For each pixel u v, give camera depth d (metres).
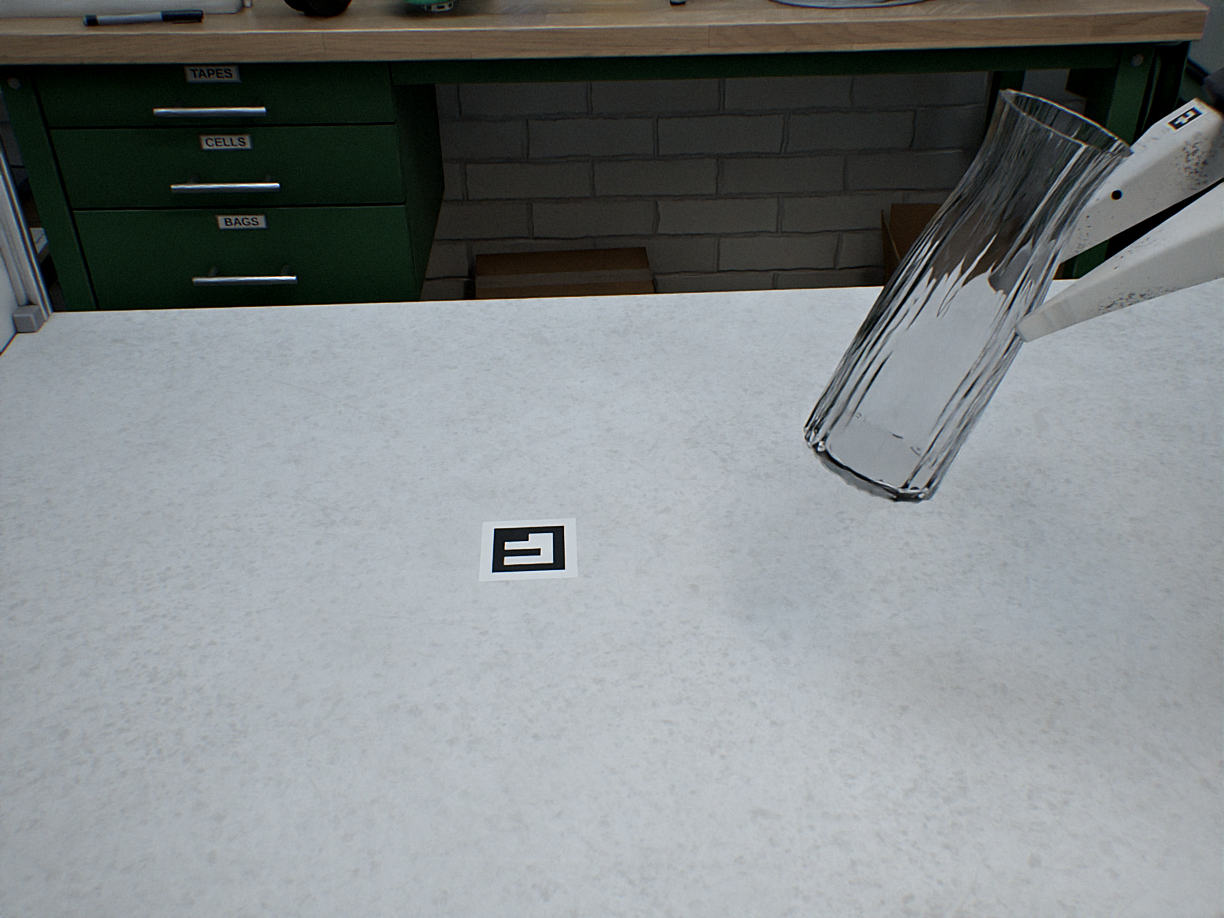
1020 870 0.613
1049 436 0.935
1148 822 0.637
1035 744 0.681
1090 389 0.990
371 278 1.709
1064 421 0.952
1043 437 0.934
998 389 0.992
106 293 1.712
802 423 0.954
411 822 0.641
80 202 1.638
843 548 0.825
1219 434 0.934
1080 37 1.502
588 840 0.630
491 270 2.131
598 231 2.235
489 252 2.252
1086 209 0.638
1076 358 1.032
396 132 1.601
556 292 2.058
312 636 0.760
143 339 1.080
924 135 2.153
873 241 2.261
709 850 0.624
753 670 0.730
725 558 0.818
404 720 0.701
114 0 1.515
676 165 2.170
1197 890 0.603
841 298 1.129
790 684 0.720
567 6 1.552
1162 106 1.736
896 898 0.600
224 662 0.742
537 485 0.890
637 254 2.178
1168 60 1.718
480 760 0.675
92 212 1.646
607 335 1.077
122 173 1.617
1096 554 0.817
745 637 0.754
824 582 0.796
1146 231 1.890
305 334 1.084
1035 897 0.600
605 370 1.026
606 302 1.129
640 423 0.957
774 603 0.780
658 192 2.197
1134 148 0.645
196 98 1.565
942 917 0.592
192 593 0.796
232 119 1.581
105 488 0.894
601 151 2.152
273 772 0.671
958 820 0.638
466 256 2.256
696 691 0.717
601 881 0.610
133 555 0.829
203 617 0.776
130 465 0.918
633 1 1.568
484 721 0.699
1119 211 0.636
